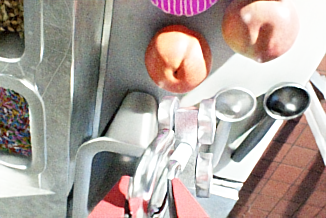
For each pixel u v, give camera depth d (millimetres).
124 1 379
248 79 432
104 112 493
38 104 351
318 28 379
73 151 425
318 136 774
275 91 436
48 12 284
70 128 376
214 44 403
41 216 666
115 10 387
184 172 200
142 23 394
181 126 195
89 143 325
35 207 645
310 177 1872
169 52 338
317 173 1845
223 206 586
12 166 426
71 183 470
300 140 1694
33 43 302
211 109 186
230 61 417
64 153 404
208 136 187
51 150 402
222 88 417
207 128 185
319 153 1742
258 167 1856
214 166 529
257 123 463
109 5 396
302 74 420
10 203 647
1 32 345
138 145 323
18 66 320
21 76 333
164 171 154
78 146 452
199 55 343
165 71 350
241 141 507
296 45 395
